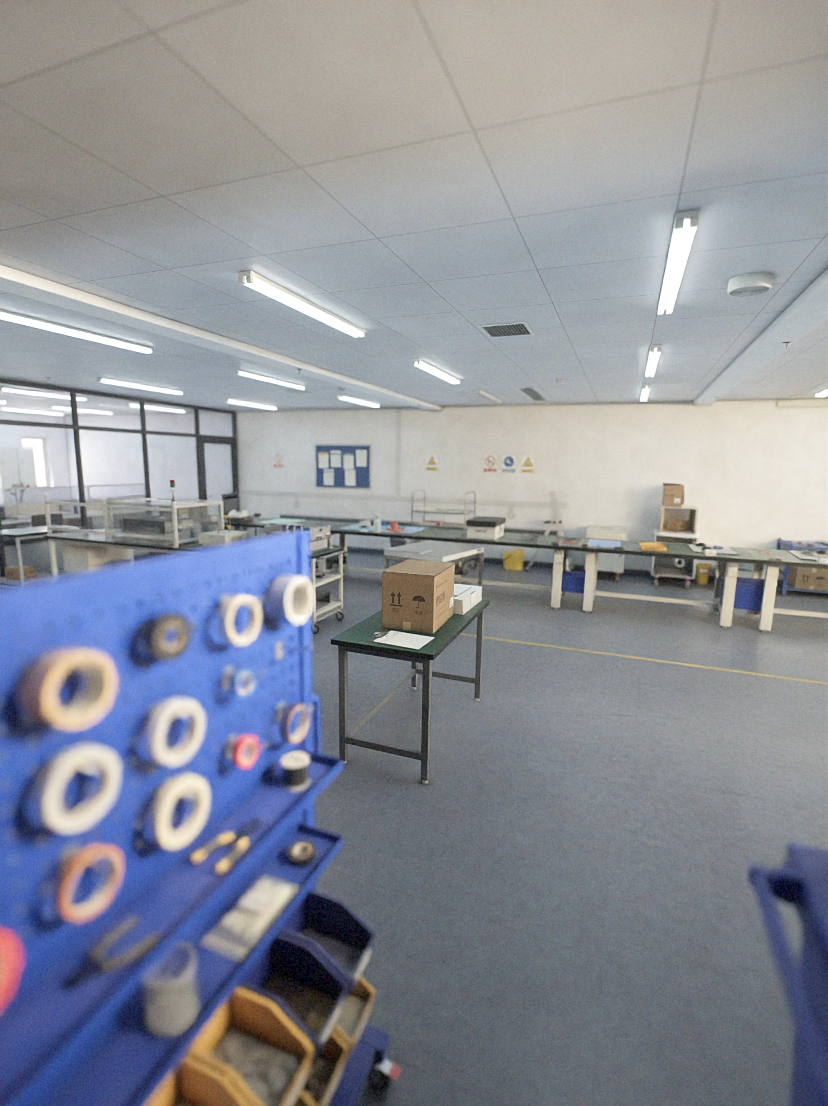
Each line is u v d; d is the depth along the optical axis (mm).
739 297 3052
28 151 1710
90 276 2883
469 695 3974
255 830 1075
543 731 3456
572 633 5481
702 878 2242
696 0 1116
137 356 5131
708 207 2002
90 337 4139
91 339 4202
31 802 736
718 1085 1491
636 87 1375
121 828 878
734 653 4971
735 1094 1471
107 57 1303
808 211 2020
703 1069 1531
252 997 1135
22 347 4798
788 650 5078
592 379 6040
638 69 1312
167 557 935
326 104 1461
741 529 7855
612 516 8477
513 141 1614
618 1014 1680
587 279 2799
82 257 2610
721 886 2201
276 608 1171
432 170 1781
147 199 2014
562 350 4540
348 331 3828
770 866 2316
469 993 1739
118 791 867
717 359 4807
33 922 751
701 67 1302
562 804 2715
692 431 7896
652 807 2704
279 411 10408
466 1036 1608
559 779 2931
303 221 2177
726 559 5484
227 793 1120
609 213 2063
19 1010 720
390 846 2398
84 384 7171
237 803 1148
